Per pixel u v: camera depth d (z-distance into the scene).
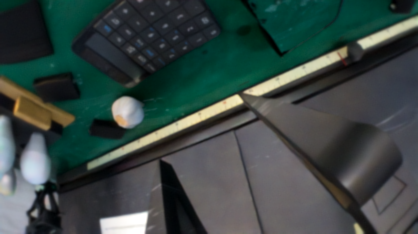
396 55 0.264
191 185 0.356
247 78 0.351
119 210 0.405
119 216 0.399
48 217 0.259
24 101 0.234
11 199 0.417
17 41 0.164
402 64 0.260
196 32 0.230
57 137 0.316
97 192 0.455
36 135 0.282
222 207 0.318
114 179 0.442
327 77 0.311
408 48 0.250
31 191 0.507
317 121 0.069
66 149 0.424
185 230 0.099
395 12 0.233
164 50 0.239
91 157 0.488
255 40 0.279
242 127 0.365
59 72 0.238
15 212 0.410
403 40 0.268
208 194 0.337
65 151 0.432
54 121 0.308
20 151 0.324
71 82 0.245
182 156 0.385
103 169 0.486
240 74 0.338
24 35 0.163
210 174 0.348
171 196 0.100
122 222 0.390
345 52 0.308
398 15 0.254
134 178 0.417
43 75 0.231
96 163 0.483
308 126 0.070
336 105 0.303
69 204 0.496
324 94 0.318
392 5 0.226
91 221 0.433
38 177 0.251
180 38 0.230
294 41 0.293
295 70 0.341
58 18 0.173
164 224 0.083
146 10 0.187
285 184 0.298
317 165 0.061
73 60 0.230
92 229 0.422
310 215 0.264
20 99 0.227
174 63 0.286
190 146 0.388
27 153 0.249
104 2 0.180
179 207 0.103
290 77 0.341
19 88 0.224
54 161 0.467
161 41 0.226
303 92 0.322
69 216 0.480
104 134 0.379
